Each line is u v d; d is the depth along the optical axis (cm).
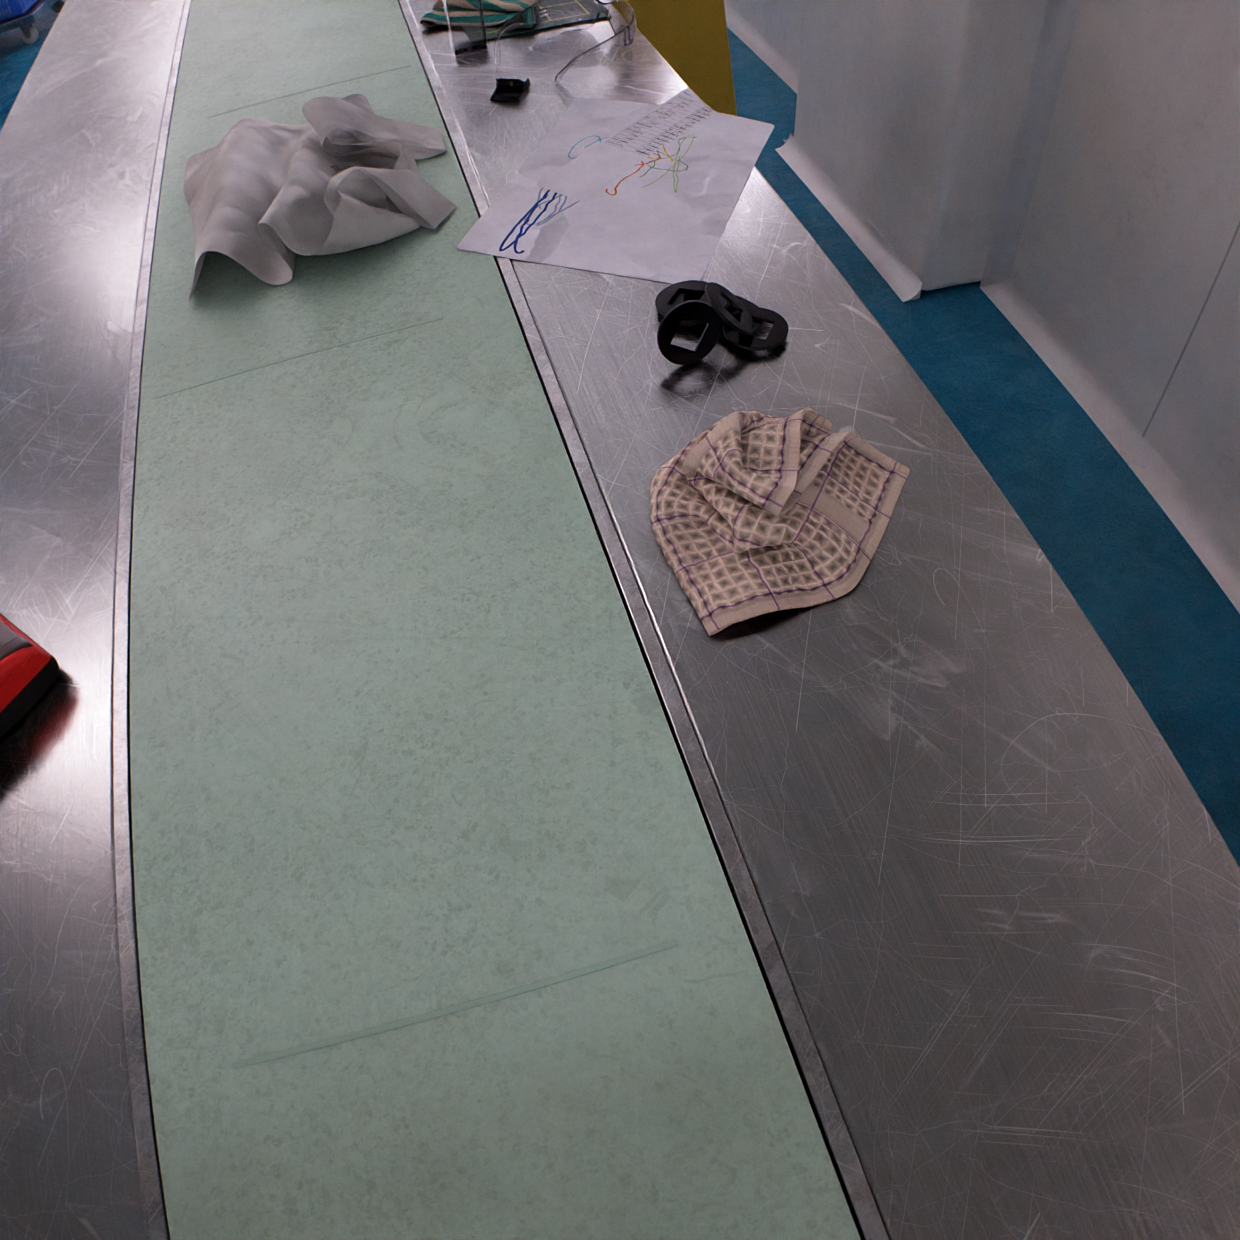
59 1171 38.2
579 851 47.0
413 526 59.6
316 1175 38.4
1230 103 116.0
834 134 203.1
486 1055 41.4
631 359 67.9
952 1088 39.6
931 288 189.7
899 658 52.6
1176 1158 36.6
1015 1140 38.0
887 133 181.0
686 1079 40.5
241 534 60.1
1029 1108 38.7
